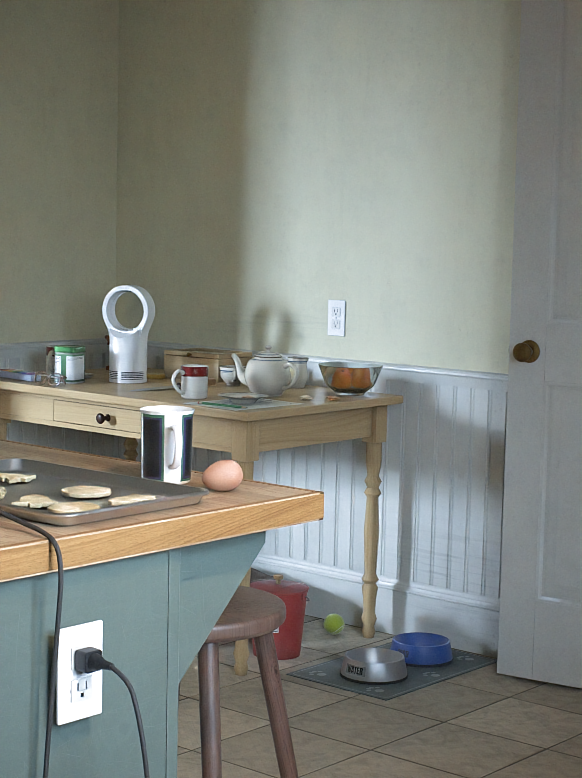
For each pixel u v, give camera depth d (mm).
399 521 5047
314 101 5162
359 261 5085
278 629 4727
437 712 4271
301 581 5308
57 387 4957
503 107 4702
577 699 4414
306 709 4272
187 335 5597
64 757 1924
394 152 4969
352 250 5101
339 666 4682
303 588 4769
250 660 4737
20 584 1849
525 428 4508
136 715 1836
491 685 4536
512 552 4558
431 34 4850
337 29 5082
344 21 5062
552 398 4469
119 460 2470
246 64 5340
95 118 5674
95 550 1905
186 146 5542
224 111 5417
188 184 5548
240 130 5376
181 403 4605
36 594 1869
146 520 1985
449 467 4904
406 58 4916
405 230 4961
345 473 5171
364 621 5013
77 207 5647
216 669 2645
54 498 2115
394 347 5018
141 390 4909
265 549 5417
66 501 2095
